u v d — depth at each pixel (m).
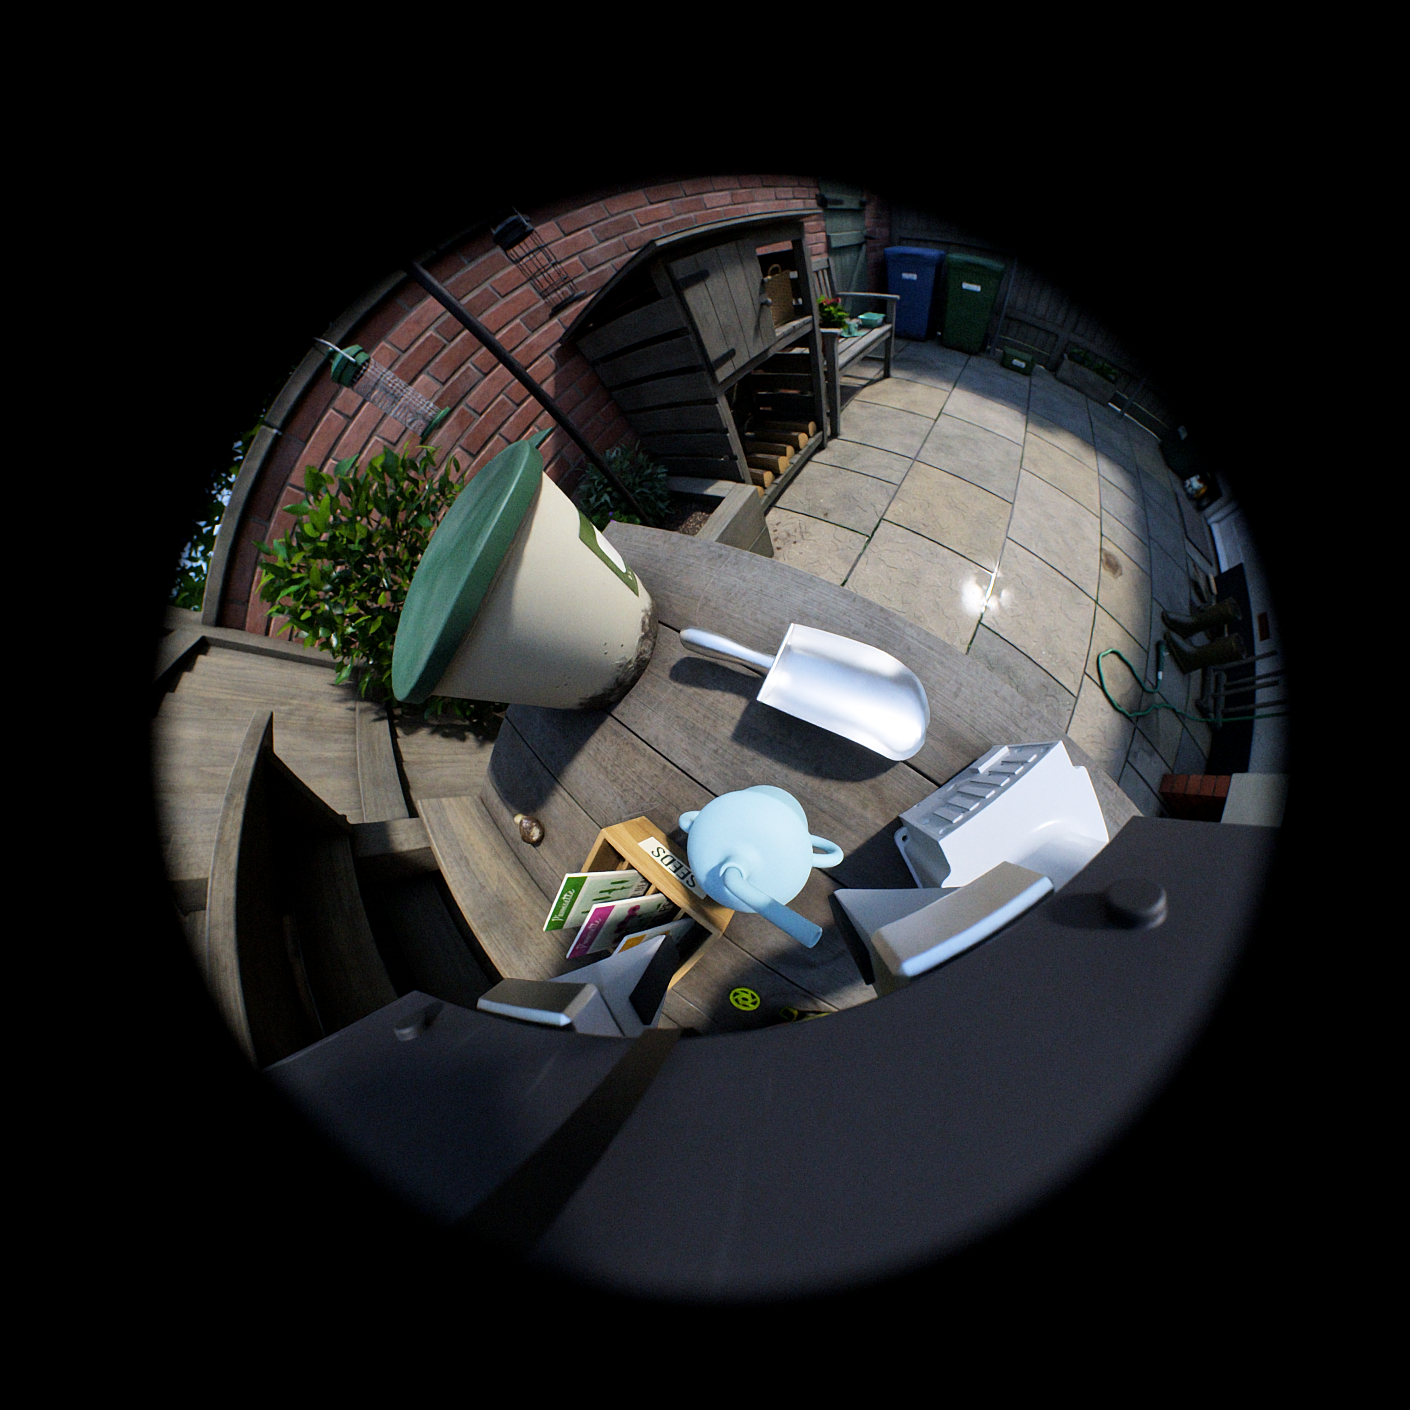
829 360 0.600
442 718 0.619
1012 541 0.747
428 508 0.281
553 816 0.305
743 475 0.823
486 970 0.233
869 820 0.198
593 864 0.211
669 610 0.269
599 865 0.222
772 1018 0.204
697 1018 0.229
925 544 0.899
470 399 0.294
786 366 0.668
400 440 0.236
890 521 0.954
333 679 0.343
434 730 0.553
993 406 0.660
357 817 0.240
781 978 0.207
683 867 0.218
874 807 0.198
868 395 0.968
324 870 0.106
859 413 0.993
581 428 0.610
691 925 0.195
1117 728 0.548
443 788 0.437
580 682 0.212
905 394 0.881
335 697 0.325
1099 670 0.586
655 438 0.756
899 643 0.198
